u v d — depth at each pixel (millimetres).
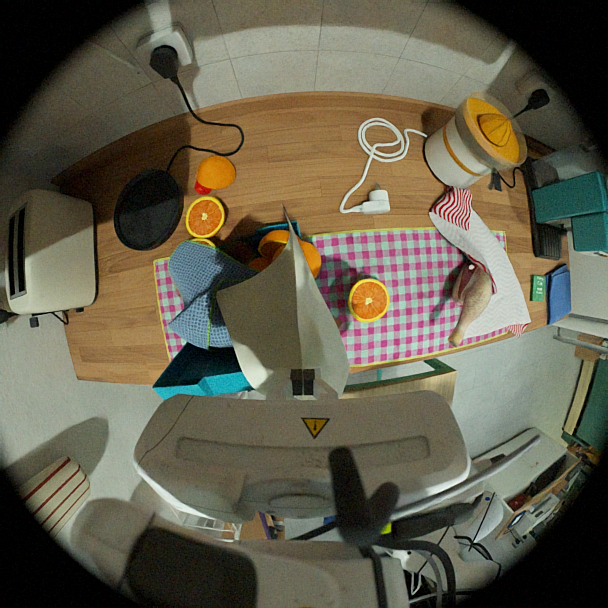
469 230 409
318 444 107
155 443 97
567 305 416
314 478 77
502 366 1411
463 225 406
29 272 224
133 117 297
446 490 50
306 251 325
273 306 303
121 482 479
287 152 394
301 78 301
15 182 228
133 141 360
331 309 428
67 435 353
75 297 343
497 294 427
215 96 317
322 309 242
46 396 325
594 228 208
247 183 400
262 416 127
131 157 384
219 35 175
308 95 342
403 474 83
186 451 102
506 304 429
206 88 288
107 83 184
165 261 414
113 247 408
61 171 339
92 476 378
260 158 395
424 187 403
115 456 504
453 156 314
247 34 184
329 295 425
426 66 236
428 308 430
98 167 382
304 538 66
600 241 198
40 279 247
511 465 1179
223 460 99
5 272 222
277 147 392
